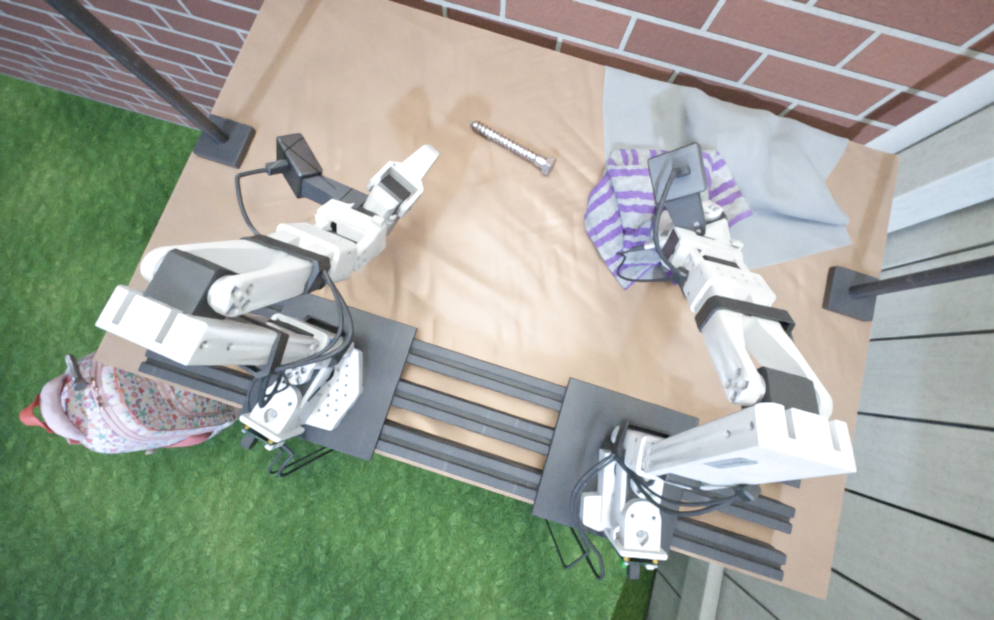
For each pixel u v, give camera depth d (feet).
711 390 1.592
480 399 1.562
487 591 4.066
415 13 1.813
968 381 1.889
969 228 2.071
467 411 1.457
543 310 1.622
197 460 4.178
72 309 4.377
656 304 1.639
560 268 1.651
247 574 4.028
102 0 2.842
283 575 4.036
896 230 2.476
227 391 1.443
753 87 2.020
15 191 4.560
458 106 1.749
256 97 1.729
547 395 1.490
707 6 1.699
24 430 4.175
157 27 2.969
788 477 0.762
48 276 4.424
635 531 1.163
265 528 4.097
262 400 0.936
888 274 2.449
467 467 1.432
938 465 1.911
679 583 3.595
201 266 0.659
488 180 1.701
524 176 1.708
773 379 0.724
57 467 4.129
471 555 4.113
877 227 1.718
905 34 1.587
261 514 4.116
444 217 1.670
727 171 1.516
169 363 1.453
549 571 4.111
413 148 1.713
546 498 1.400
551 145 1.734
